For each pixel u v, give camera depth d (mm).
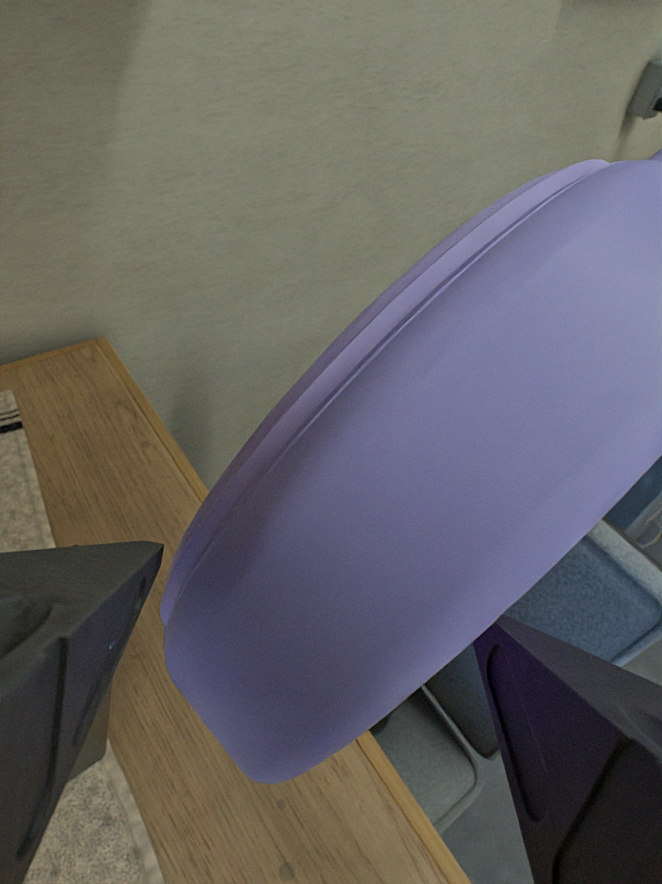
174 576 110
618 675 89
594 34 1043
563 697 79
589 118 1207
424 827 454
